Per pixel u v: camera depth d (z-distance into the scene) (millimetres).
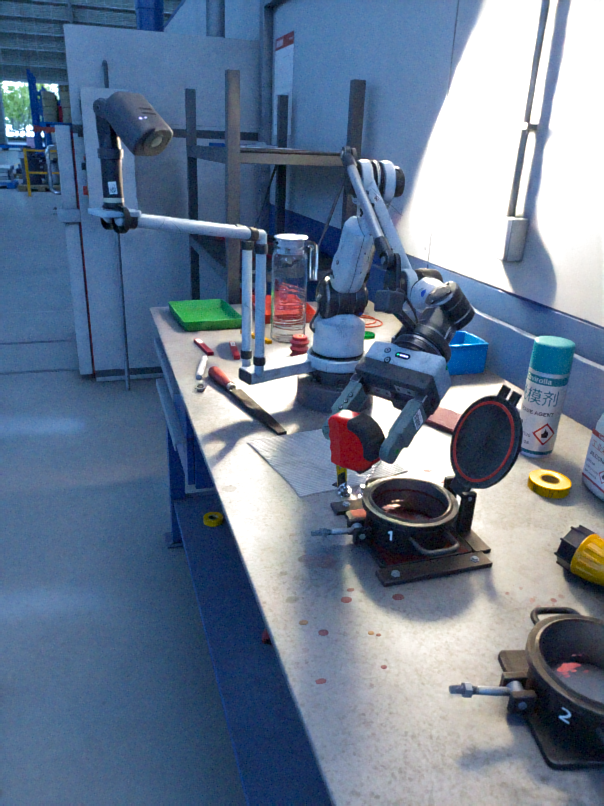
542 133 1283
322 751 533
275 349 1567
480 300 1544
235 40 3095
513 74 1353
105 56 2953
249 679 1402
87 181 3137
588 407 1182
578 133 1189
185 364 1436
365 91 2066
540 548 821
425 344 708
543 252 1311
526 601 722
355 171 930
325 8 2334
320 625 673
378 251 834
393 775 515
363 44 2050
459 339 1518
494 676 617
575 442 1129
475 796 500
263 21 2950
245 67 3156
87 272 3304
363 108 2000
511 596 730
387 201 997
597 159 1150
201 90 3135
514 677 578
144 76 3035
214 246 2543
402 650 644
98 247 3273
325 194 2499
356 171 931
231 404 1229
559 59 1219
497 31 1391
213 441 1075
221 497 907
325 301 1163
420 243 1804
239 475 969
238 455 1031
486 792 504
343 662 626
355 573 758
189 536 1899
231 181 1963
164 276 3435
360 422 662
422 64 1709
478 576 762
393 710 575
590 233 1182
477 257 1540
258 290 1077
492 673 620
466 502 814
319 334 1192
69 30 2870
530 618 696
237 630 1541
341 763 523
